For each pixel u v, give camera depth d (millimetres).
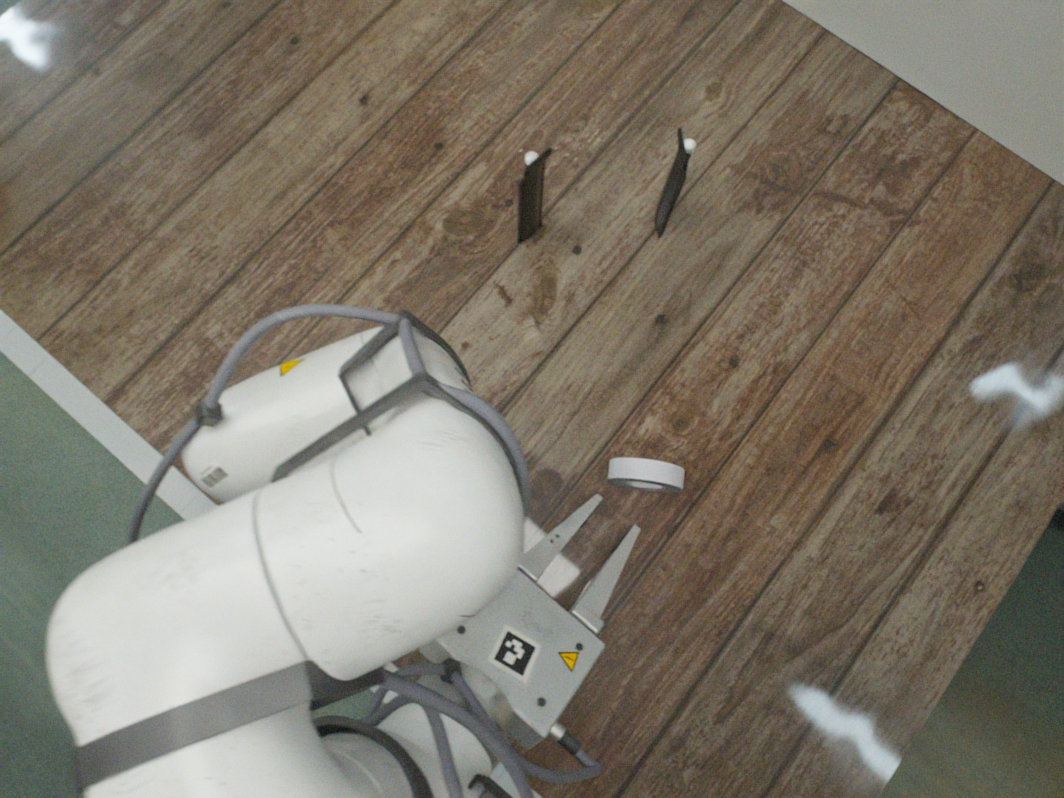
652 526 693
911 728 652
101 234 757
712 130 802
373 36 824
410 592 232
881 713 655
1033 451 718
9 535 1525
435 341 400
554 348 735
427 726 431
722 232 771
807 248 768
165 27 821
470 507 240
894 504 702
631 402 723
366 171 781
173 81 804
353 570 228
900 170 794
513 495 263
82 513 1539
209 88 803
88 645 221
